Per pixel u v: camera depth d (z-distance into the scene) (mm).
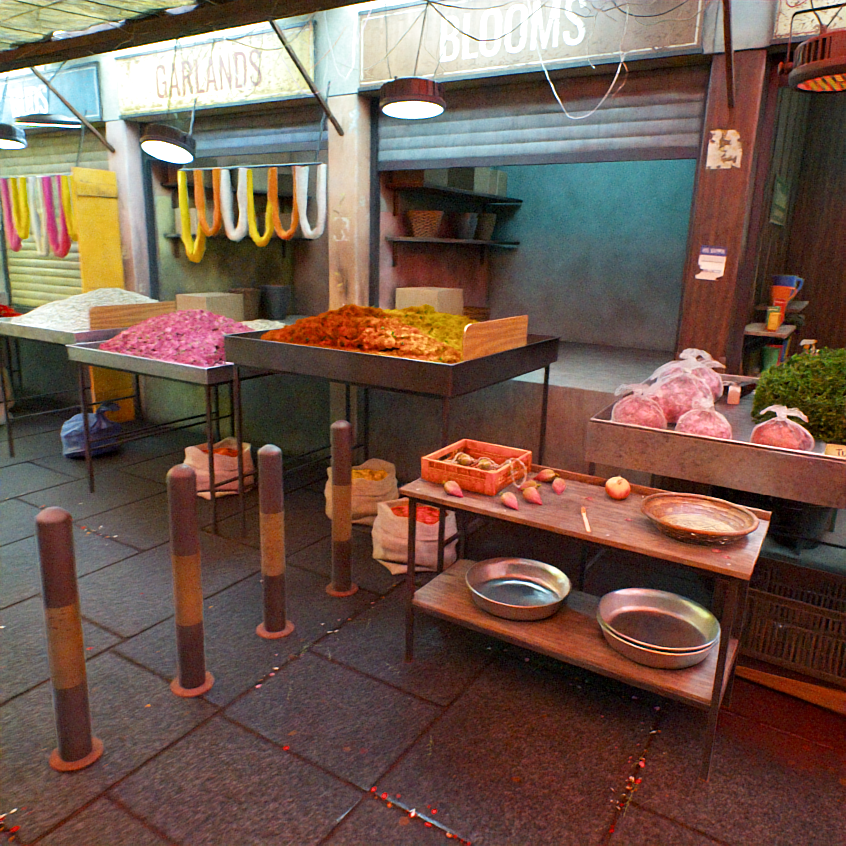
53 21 3903
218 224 4689
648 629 2347
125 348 3848
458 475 2438
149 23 3721
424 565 3338
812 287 5181
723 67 3136
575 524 2169
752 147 3139
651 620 2405
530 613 2371
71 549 1941
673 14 3172
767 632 2877
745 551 2006
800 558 3619
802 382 2564
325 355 3079
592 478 2536
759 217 3380
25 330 4416
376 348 3043
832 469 2156
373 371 2954
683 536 2033
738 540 2082
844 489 2149
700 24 3123
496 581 2683
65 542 1916
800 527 3616
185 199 4874
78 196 5271
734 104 3132
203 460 4210
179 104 4941
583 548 2678
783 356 4537
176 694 2389
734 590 1914
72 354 4016
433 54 3836
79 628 2003
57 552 1905
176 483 2215
